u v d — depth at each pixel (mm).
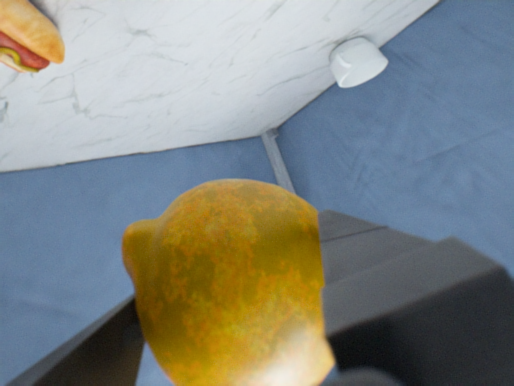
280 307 88
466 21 508
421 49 559
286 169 839
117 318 100
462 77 499
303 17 439
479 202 465
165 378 478
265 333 84
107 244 553
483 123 469
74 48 340
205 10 357
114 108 484
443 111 516
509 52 456
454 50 514
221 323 84
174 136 681
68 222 549
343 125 696
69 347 86
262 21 414
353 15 482
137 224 115
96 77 399
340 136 702
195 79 490
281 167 842
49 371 75
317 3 420
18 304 454
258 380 83
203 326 84
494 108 459
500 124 451
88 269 518
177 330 86
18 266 480
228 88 559
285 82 625
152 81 452
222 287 88
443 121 515
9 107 393
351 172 671
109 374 89
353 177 666
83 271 513
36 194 556
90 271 517
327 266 62
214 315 85
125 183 641
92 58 364
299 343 86
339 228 83
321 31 492
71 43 332
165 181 689
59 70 363
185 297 88
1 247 484
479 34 491
